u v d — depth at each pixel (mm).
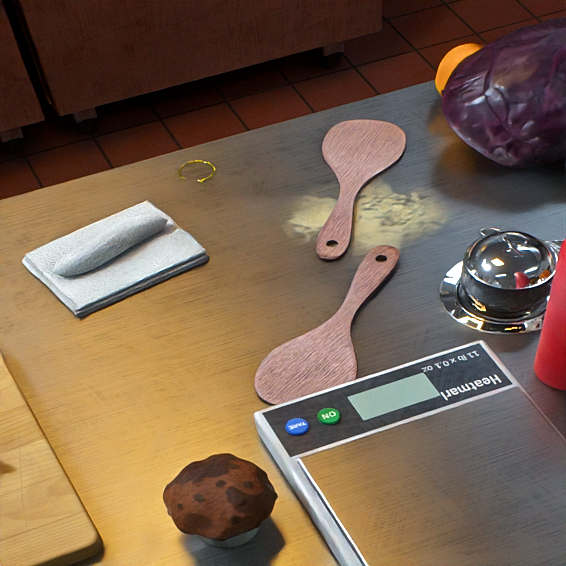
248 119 2472
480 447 806
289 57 2594
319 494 790
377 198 1024
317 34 2311
